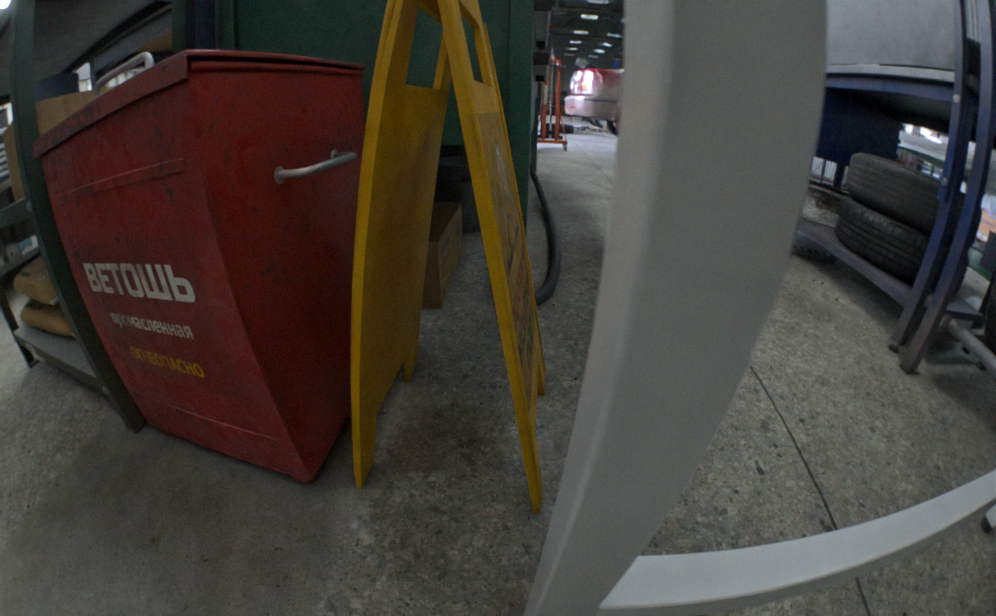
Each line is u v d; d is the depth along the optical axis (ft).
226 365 1.135
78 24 1.034
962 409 1.453
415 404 2.021
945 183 1.451
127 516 1.122
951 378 1.790
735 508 1.357
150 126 0.726
